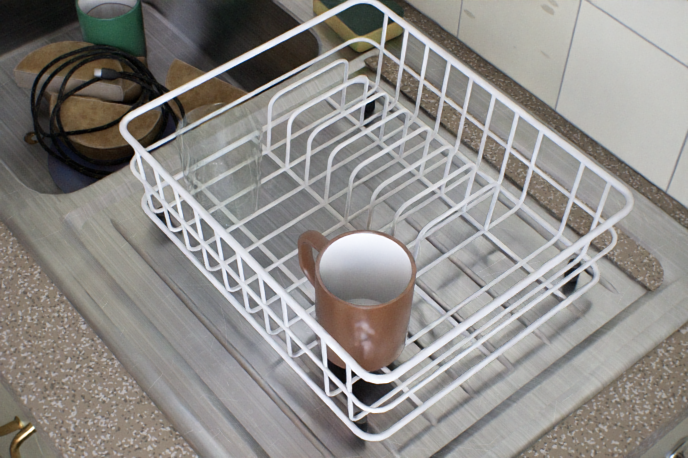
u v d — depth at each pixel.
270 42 1.063
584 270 1.051
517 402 0.951
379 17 1.227
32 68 1.387
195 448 0.918
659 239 1.070
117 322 0.998
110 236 1.071
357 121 1.144
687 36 0.990
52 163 1.336
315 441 0.928
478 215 1.094
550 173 1.126
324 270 0.926
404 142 1.090
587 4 1.069
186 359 0.982
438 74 1.216
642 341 0.991
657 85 1.048
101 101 1.367
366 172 1.129
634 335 0.997
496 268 1.052
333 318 0.896
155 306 1.018
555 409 0.945
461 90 1.200
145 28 1.524
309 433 0.933
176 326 1.004
